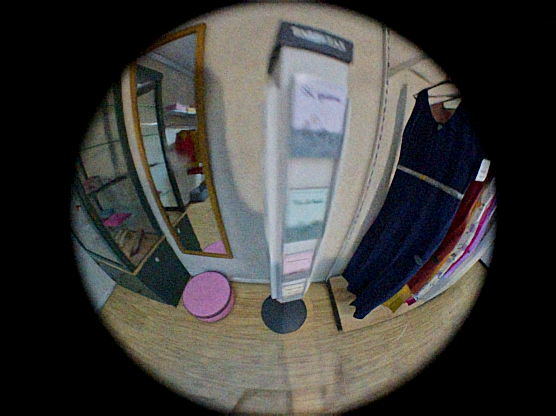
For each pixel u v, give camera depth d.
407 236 0.471
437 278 0.483
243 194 0.739
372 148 0.605
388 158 0.619
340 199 0.772
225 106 0.491
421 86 0.365
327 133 0.244
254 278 1.214
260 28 0.288
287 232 0.369
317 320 0.931
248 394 0.418
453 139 0.229
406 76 0.356
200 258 1.052
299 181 0.315
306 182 0.321
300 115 0.214
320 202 0.347
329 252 1.029
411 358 0.470
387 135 0.550
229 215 0.812
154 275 0.731
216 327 0.824
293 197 0.321
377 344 0.669
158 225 0.839
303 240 0.393
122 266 0.512
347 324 0.792
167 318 0.774
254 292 1.156
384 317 0.781
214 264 1.094
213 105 0.481
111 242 0.423
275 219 0.369
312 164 0.299
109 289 0.717
